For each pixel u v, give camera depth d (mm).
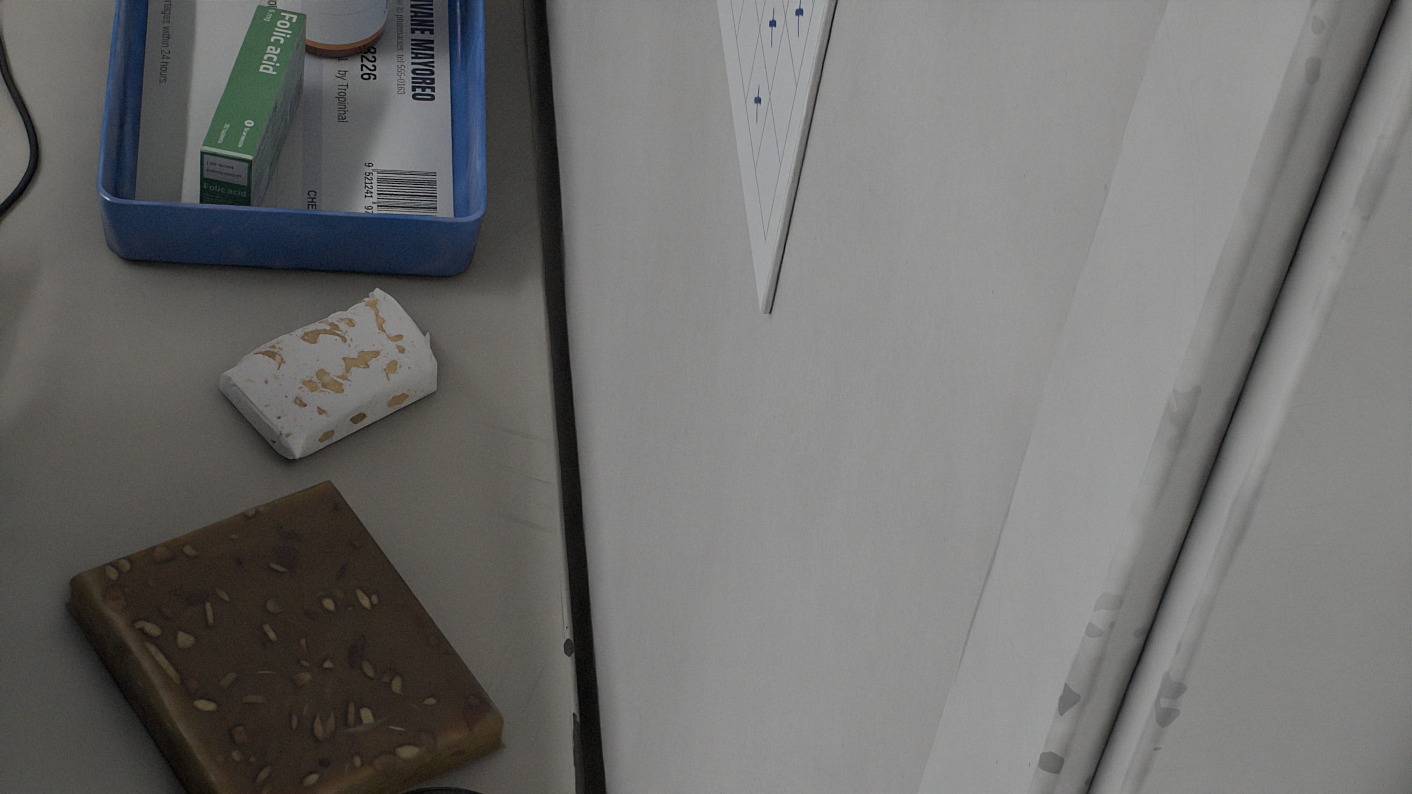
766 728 921
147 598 1276
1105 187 582
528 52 1664
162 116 1491
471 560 1340
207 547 1298
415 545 1342
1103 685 553
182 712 1241
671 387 1125
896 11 764
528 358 1423
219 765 1226
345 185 1476
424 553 1339
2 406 1363
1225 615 521
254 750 1233
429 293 1442
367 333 1392
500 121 1525
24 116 1479
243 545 1301
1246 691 538
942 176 712
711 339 1037
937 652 708
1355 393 481
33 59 1512
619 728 1247
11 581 1301
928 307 724
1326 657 532
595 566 1335
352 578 1297
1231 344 488
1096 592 540
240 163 1409
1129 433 522
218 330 1410
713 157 1040
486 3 1582
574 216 1437
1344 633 528
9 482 1336
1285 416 484
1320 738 551
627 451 1240
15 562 1308
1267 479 495
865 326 793
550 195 1542
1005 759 599
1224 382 494
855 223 808
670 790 1108
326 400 1363
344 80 1525
